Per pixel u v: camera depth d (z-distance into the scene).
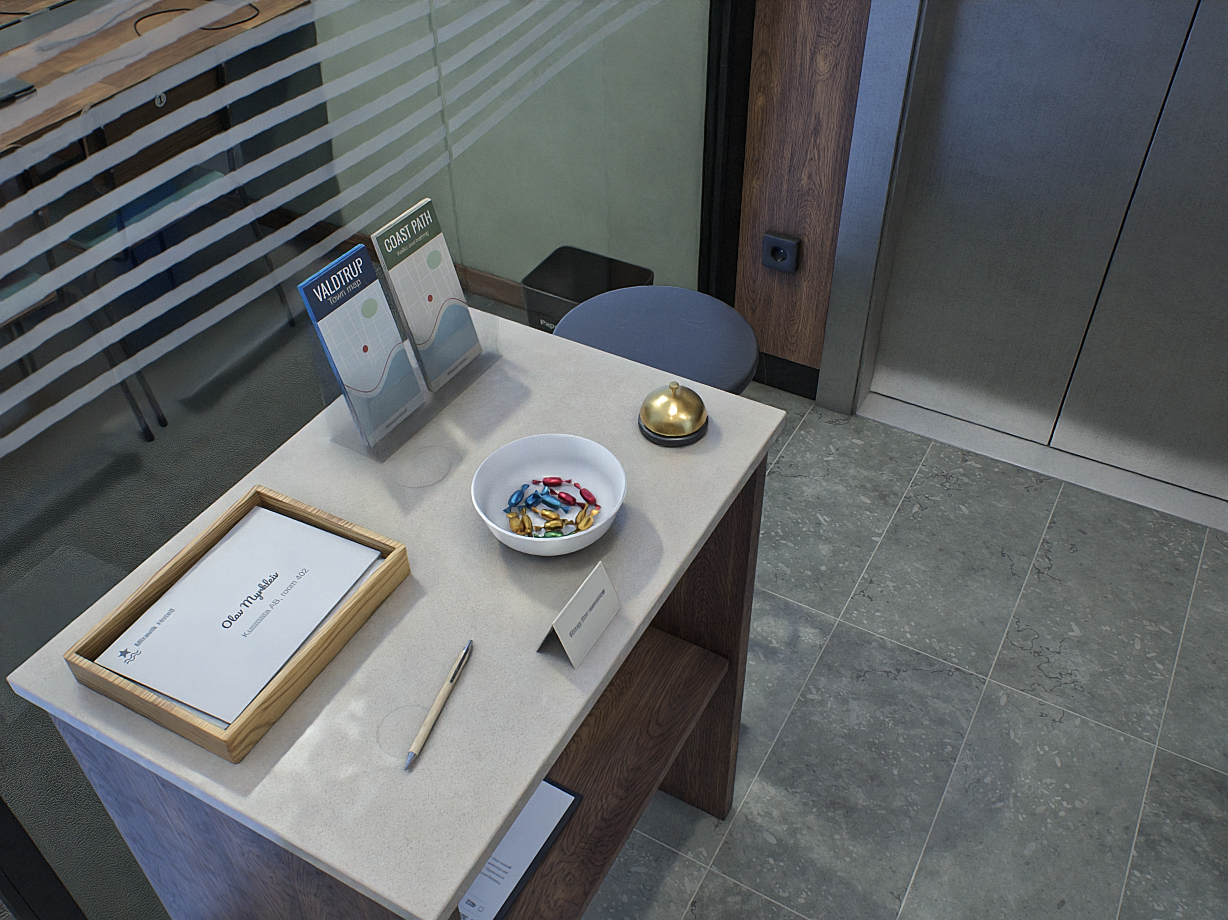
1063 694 2.119
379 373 1.292
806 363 2.713
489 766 0.989
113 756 1.087
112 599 1.139
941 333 2.590
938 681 2.143
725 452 1.294
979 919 1.801
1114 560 2.370
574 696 1.043
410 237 1.301
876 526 2.450
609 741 1.534
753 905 1.820
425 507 1.232
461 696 1.044
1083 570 2.349
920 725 2.070
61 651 1.091
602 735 1.541
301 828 0.947
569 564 1.166
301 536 1.168
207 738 0.985
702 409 1.302
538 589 1.141
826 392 2.718
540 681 1.056
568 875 1.392
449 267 1.362
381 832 0.944
